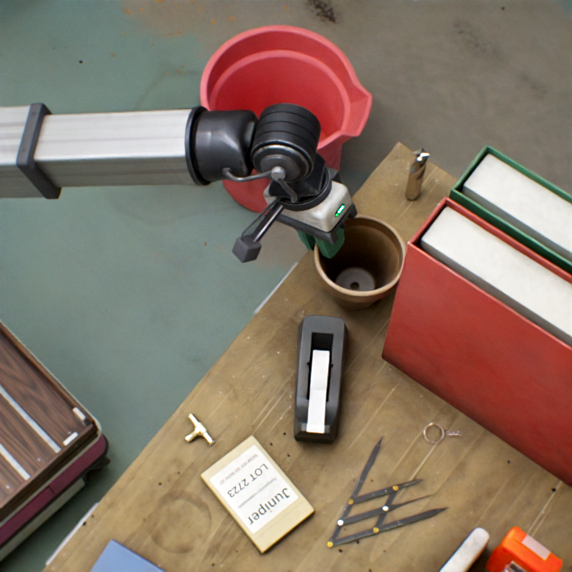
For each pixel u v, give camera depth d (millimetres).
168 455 1411
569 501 1394
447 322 1261
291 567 1357
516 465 1412
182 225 2580
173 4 2833
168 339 2465
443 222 1199
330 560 1361
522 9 2840
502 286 1169
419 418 1435
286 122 1273
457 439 1424
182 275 2528
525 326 1153
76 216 2586
